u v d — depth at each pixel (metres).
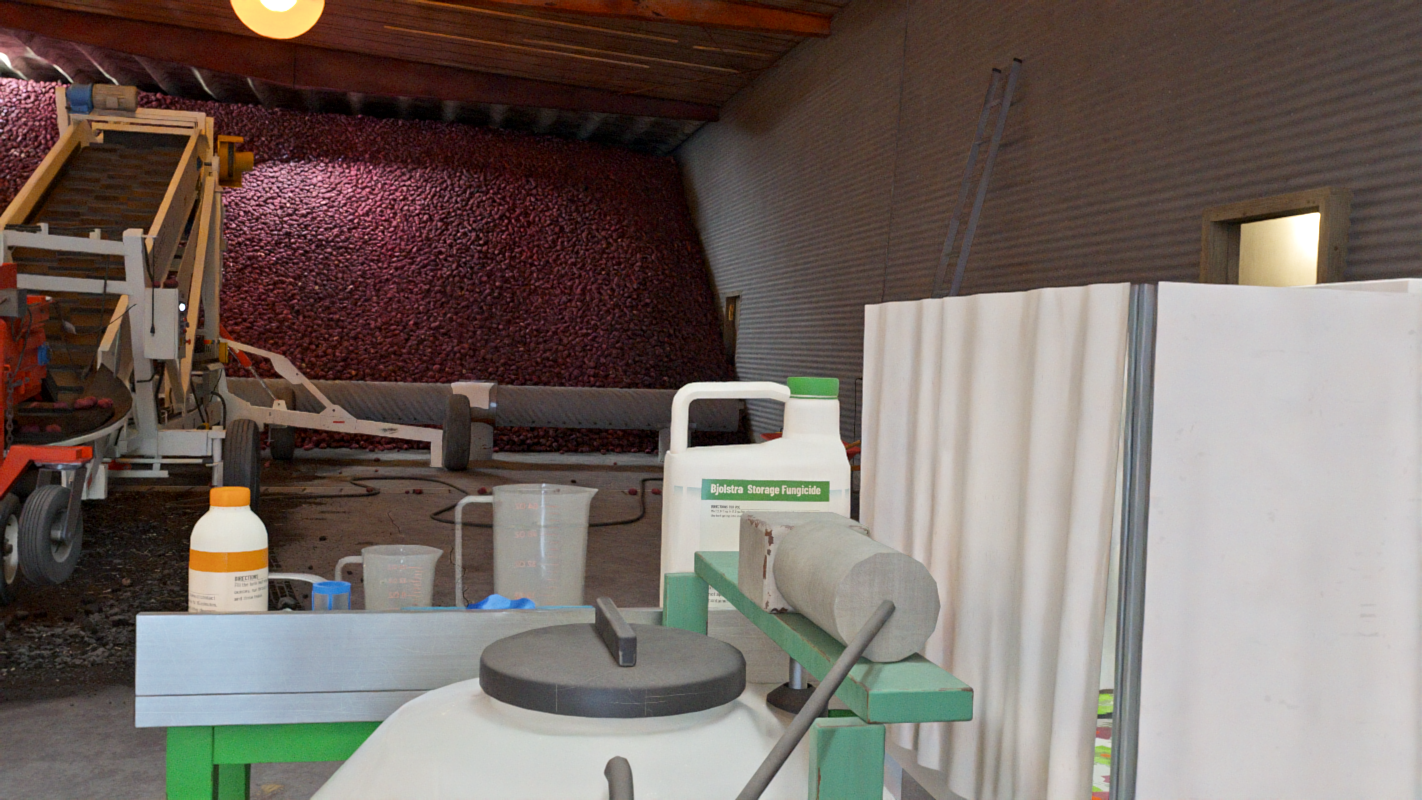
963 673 1.698
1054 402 1.465
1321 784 1.353
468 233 20.168
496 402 14.657
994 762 1.609
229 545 1.554
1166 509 1.308
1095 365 1.371
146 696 1.470
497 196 21.277
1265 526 1.326
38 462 5.492
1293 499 1.328
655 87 20.022
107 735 4.297
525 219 20.812
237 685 1.488
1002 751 1.577
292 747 1.522
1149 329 1.324
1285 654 1.330
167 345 8.032
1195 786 1.339
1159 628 1.311
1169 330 1.300
